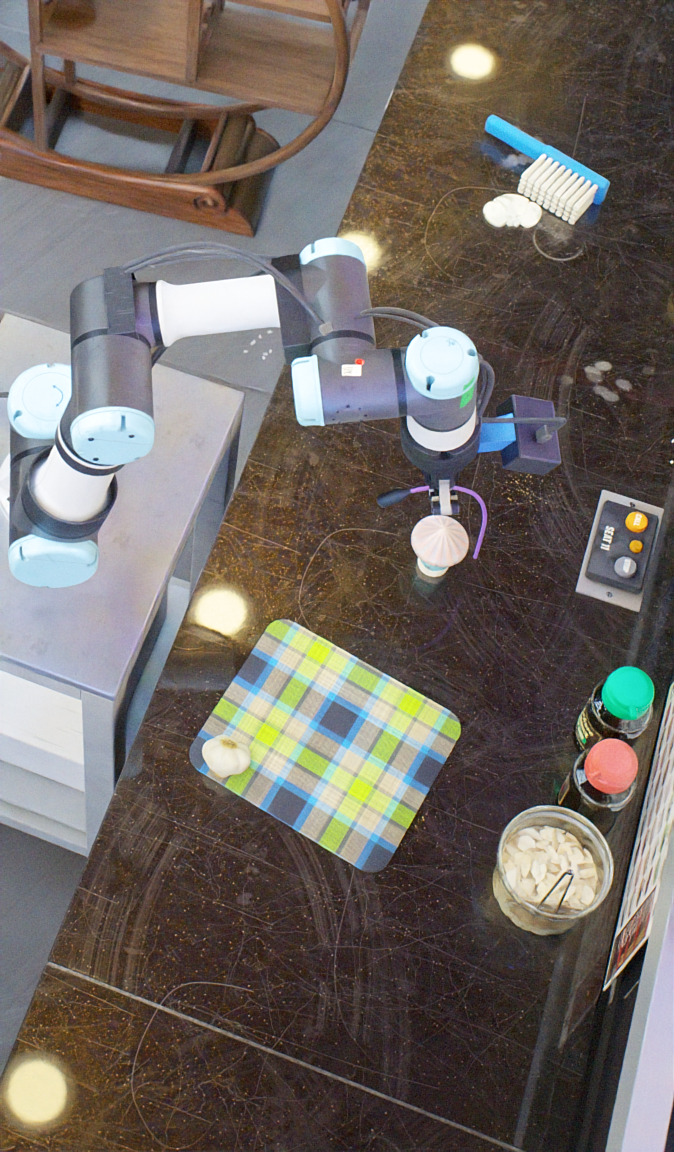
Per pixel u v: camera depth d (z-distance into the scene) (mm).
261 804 1908
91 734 2064
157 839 1888
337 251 1731
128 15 3052
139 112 3327
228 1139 1727
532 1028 1787
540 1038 1781
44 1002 1795
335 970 1815
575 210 2326
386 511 2109
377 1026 1786
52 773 2420
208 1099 1747
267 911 1847
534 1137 1731
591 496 2123
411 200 2371
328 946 1828
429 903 1854
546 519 2106
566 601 2047
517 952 1827
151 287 1743
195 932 1835
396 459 2149
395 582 2058
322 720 1961
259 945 1828
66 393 1929
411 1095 1751
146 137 3366
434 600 2045
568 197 2330
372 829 1894
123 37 3023
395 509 2111
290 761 1935
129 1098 1746
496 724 1963
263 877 1867
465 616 2035
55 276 3183
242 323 1734
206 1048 1772
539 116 2455
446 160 2410
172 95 3425
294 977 1811
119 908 1847
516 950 1828
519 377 2216
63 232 3238
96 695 1968
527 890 1816
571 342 2247
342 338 1675
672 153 2421
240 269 3196
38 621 2001
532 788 1923
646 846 1811
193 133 3316
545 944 1832
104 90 3332
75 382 1702
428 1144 1727
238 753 1903
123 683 1987
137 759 1936
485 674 1996
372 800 1911
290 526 2097
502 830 1897
